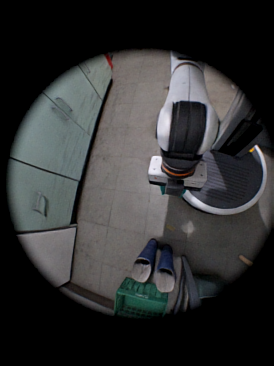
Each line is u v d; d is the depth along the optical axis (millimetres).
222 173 603
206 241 777
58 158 747
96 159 1103
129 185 980
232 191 574
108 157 1078
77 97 808
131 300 787
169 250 712
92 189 1048
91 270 905
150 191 932
